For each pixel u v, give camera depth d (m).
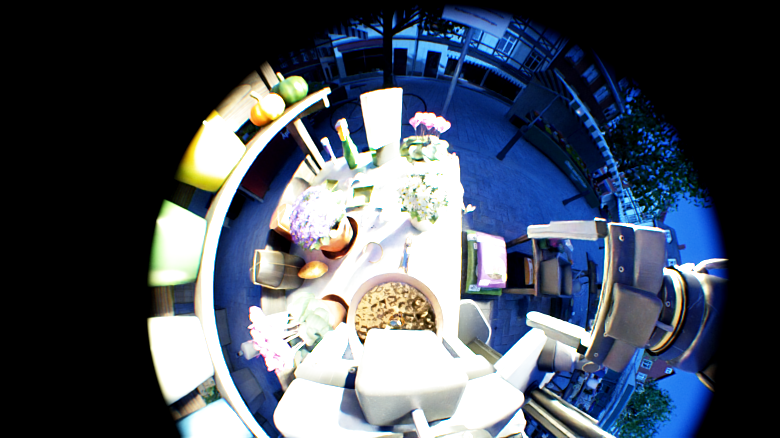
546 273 0.831
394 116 0.117
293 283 0.238
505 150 1.115
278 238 0.184
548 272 0.808
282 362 0.089
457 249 0.389
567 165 1.624
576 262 1.907
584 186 1.963
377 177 0.314
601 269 2.803
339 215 0.192
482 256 0.980
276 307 0.214
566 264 0.800
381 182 0.320
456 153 1.203
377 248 0.340
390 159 0.304
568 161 1.421
